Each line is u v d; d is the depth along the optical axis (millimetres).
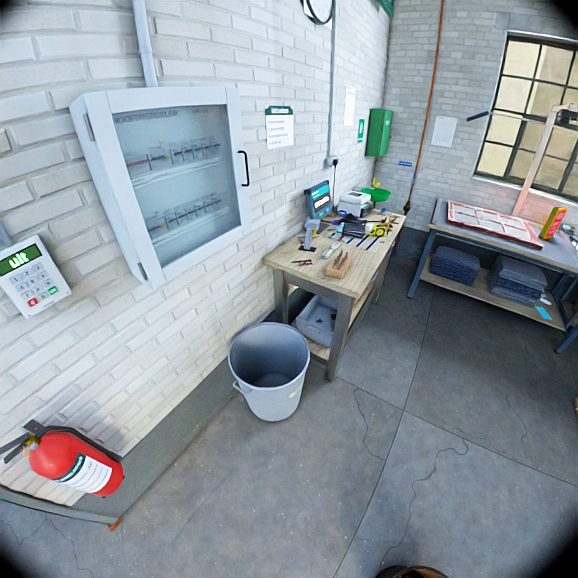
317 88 1242
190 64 640
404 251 3041
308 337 1777
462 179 2210
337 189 1979
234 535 979
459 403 1479
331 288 1183
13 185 408
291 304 1970
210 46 661
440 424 1382
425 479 1134
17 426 528
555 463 1017
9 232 430
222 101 648
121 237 631
